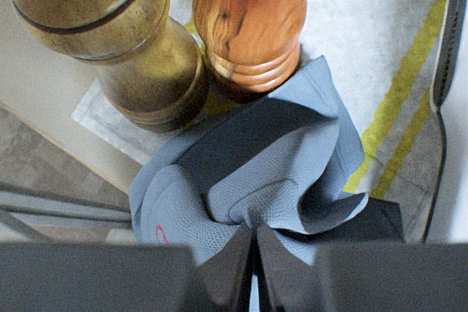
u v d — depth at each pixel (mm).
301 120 279
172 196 199
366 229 263
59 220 674
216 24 194
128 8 148
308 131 229
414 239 268
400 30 287
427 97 280
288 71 257
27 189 598
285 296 74
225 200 168
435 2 289
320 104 275
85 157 293
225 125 263
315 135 229
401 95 281
